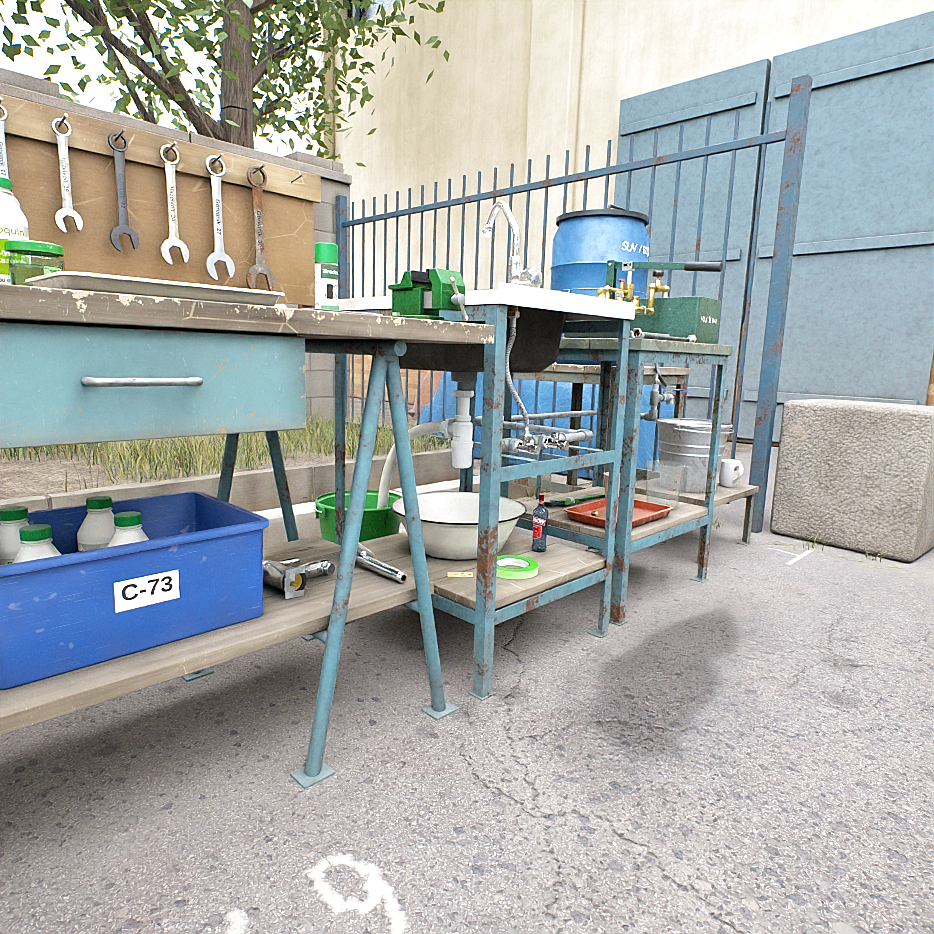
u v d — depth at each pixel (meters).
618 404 1.586
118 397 0.756
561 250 2.605
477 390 4.641
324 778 1.090
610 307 1.486
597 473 2.415
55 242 1.159
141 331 0.764
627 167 3.050
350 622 1.722
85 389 0.730
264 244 1.442
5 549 0.966
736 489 2.494
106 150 1.189
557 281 2.641
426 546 1.614
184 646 0.976
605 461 1.579
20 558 0.877
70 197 1.144
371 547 1.701
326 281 1.432
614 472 1.617
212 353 0.828
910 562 2.408
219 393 0.843
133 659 0.931
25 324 0.681
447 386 4.854
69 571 0.869
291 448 3.699
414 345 1.474
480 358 1.430
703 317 1.943
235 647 0.991
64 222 1.165
